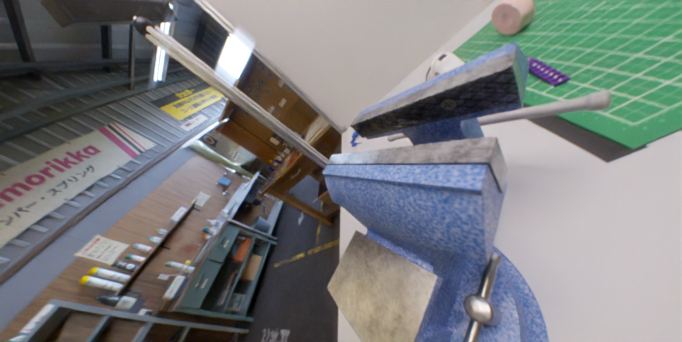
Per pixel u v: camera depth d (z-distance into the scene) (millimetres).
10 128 1413
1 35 1333
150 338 1468
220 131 1368
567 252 128
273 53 542
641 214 108
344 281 145
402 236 108
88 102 1998
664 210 101
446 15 453
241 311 1810
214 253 1800
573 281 118
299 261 1725
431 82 119
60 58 1845
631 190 117
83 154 1728
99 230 1579
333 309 1097
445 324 123
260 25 491
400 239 114
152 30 227
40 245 1261
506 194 182
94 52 2101
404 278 110
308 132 1216
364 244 152
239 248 2265
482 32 378
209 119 3259
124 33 2203
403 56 531
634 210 112
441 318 118
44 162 1485
